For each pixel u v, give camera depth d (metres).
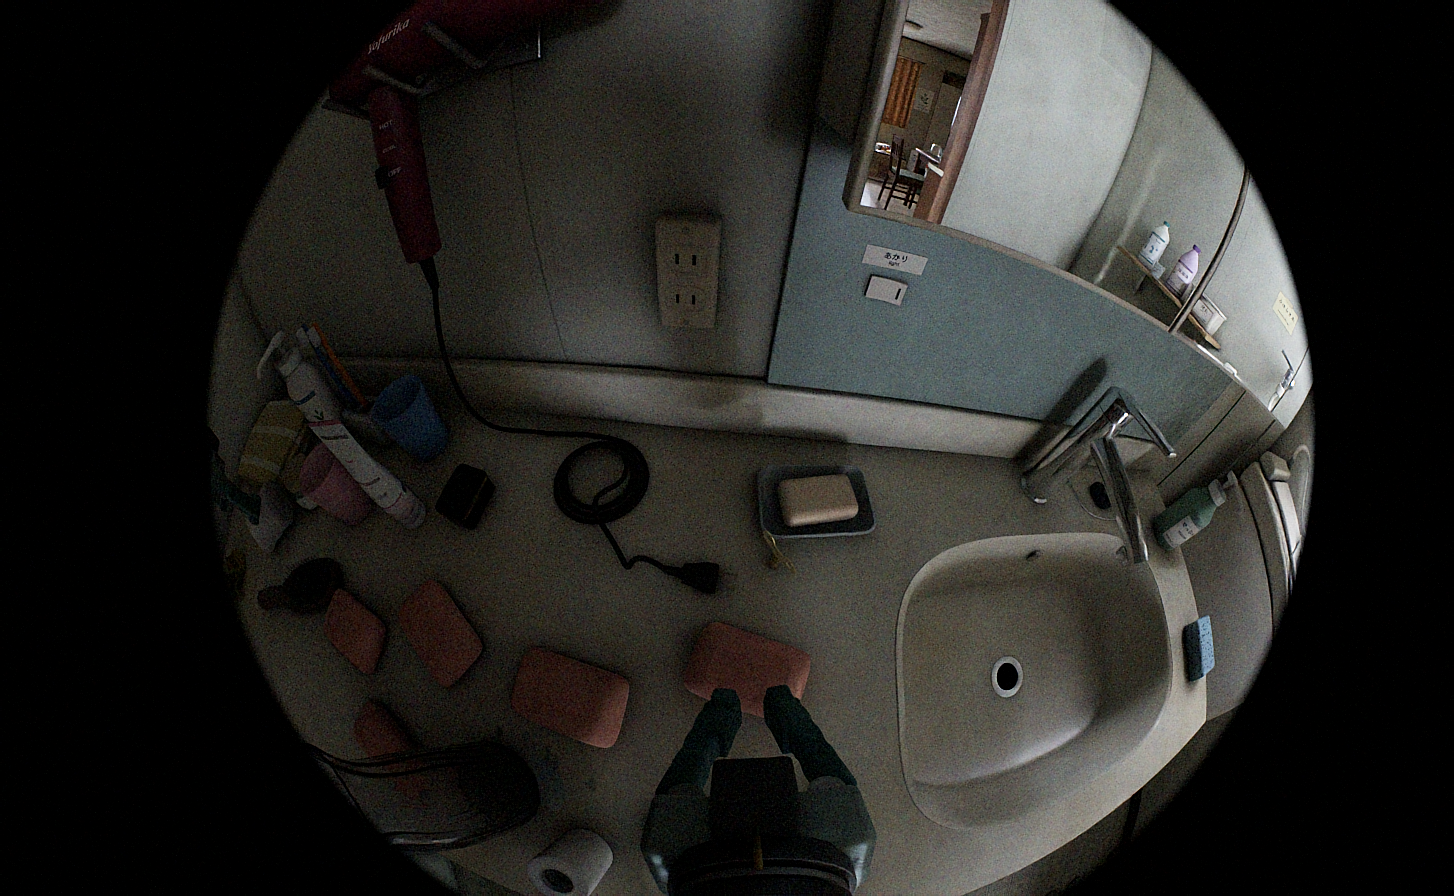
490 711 0.213
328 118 0.092
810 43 0.150
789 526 0.359
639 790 0.200
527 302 0.306
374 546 0.269
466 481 0.310
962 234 0.112
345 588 0.229
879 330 0.313
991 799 0.232
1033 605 0.454
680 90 0.176
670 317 0.297
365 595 0.235
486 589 0.279
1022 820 0.174
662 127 0.196
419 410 0.305
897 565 0.348
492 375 0.356
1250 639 0.208
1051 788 0.210
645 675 0.262
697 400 0.384
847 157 0.202
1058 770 0.243
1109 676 0.348
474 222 0.235
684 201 0.241
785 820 0.082
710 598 0.311
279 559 0.202
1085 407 0.370
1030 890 0.333
